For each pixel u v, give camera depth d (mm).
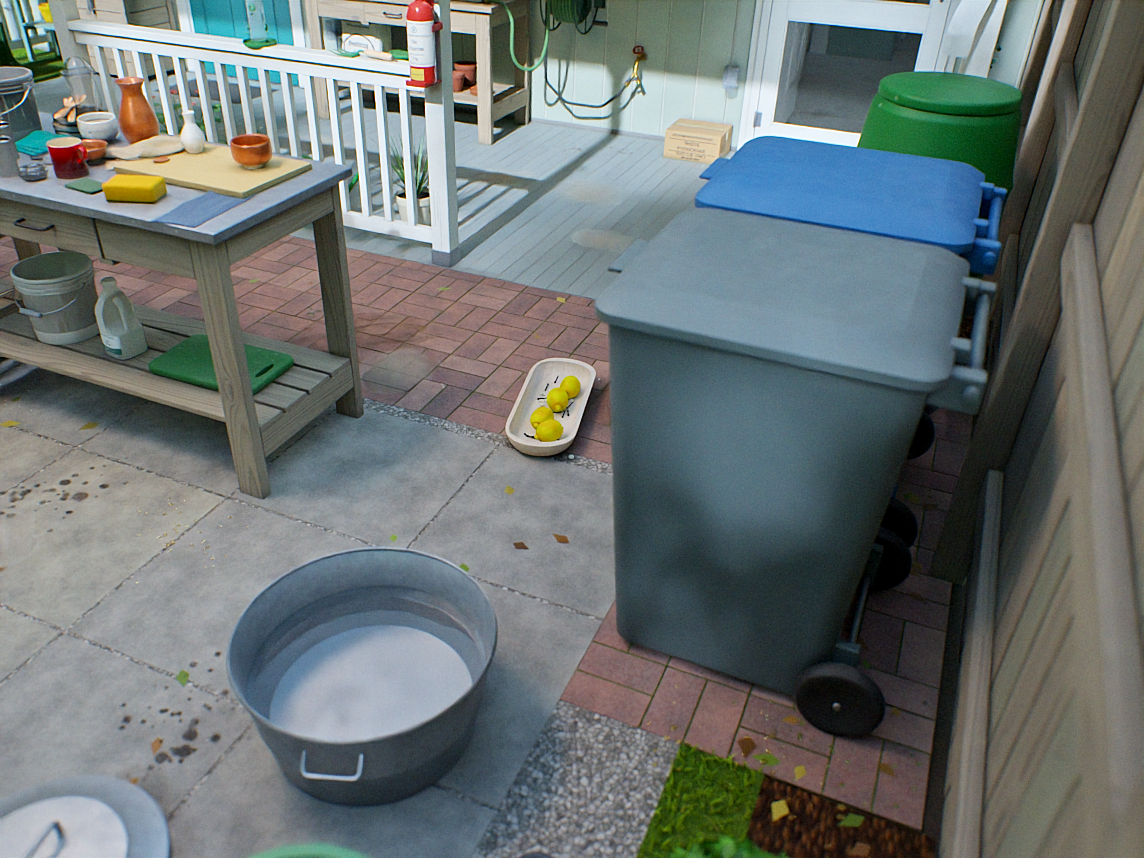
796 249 1977
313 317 3812
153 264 2481
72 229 2533
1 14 7204
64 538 2635
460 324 3792
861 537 1858
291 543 2640
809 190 2295
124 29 4337
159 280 4073
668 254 1943
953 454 3093
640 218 4848
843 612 2005
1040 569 1608
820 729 2132
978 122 2663
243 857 1849
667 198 5112
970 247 2136
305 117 6274
